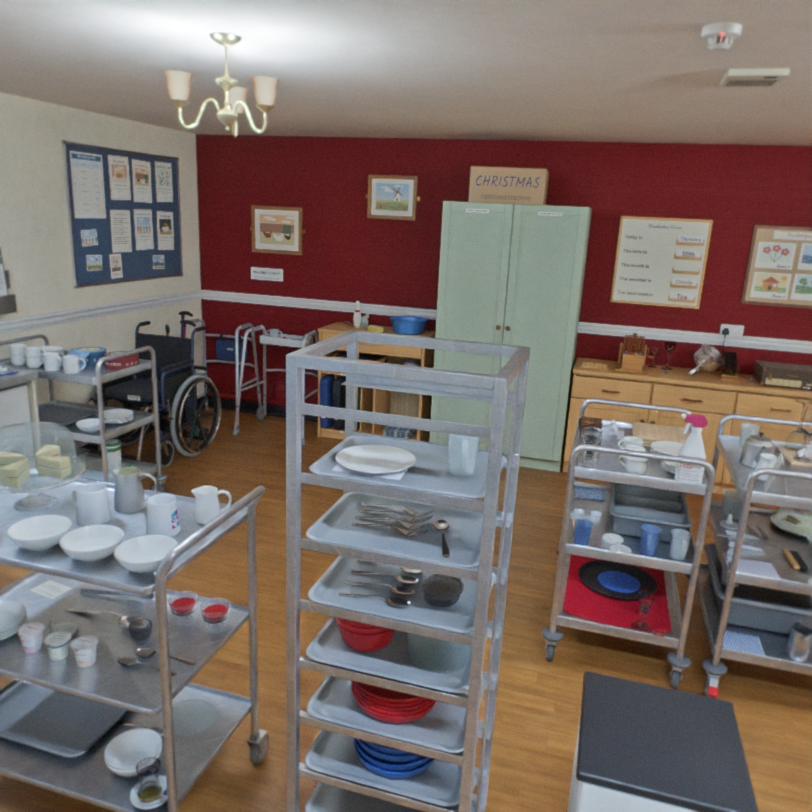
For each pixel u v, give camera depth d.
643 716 1.672
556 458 5.057
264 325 6.013
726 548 2.842
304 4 1.974
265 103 2.348
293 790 1.734
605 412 4.900
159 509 1.881
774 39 2.097
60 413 4.182
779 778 2.352
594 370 4.855
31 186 4.225
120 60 2.887
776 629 2.836
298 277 5.812
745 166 4.686
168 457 4.861
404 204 5.398
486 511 1.397
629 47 2.274
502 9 1.930
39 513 2.019
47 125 4.286
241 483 4.638
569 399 5.303
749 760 2.426
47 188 4.344
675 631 2.825
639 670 2.888
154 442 5.349
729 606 2.619
